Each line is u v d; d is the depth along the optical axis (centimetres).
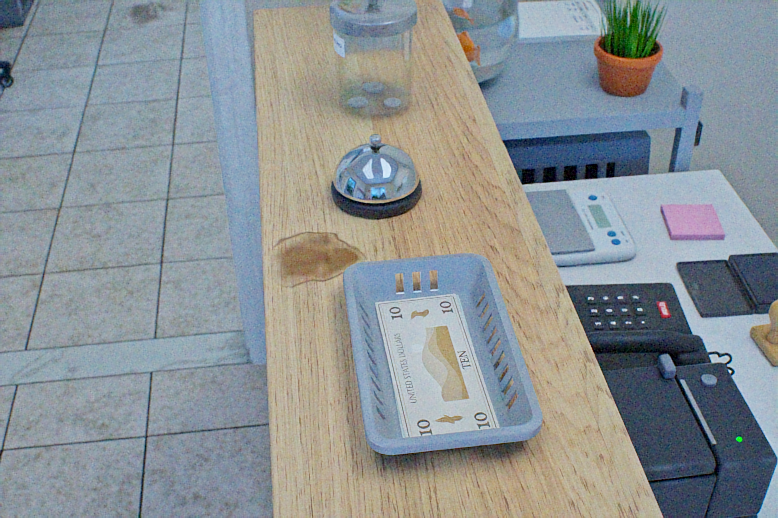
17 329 240.0
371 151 89.0
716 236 137.8
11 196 287.4
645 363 113.8
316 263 84.1
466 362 73.6
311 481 65.2
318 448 67.6
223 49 180.8
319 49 117.7
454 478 65.3
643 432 93.5
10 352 233.3
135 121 322.0
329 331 77.2
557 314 78.5
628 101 150.1
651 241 138.1
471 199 91.7
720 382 99.5
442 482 65.0
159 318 242.7
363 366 69.7
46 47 368.9
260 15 126.0
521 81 155.7
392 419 69.3
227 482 201.3
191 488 200.1
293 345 75.9
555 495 64.0
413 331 76.4
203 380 225.2
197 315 243.5
